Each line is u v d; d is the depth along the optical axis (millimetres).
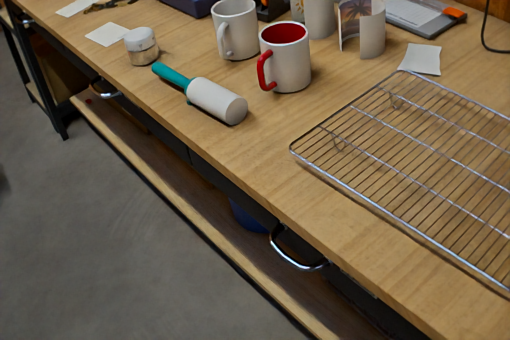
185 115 896
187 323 1512
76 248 1775
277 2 1091
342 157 731
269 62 872
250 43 982
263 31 885
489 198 678
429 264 617
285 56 852
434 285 594
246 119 866
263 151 804
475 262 608
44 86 2049
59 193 1994
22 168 2140
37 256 1766
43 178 2073
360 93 881
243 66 986
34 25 1558
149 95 955
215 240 1498
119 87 1018
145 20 1190
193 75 985
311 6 978
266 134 832
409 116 823
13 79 2729
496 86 854
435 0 1075
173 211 1852
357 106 856
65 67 2211
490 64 904
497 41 959
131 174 2022
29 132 2327
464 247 593
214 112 850
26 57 2012
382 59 950
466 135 774
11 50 2330
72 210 1916
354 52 977
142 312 1556
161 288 1615
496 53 928
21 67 2409
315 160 733
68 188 2009
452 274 601
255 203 853
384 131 804
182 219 1819
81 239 1804
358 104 813
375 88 887
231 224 1535
